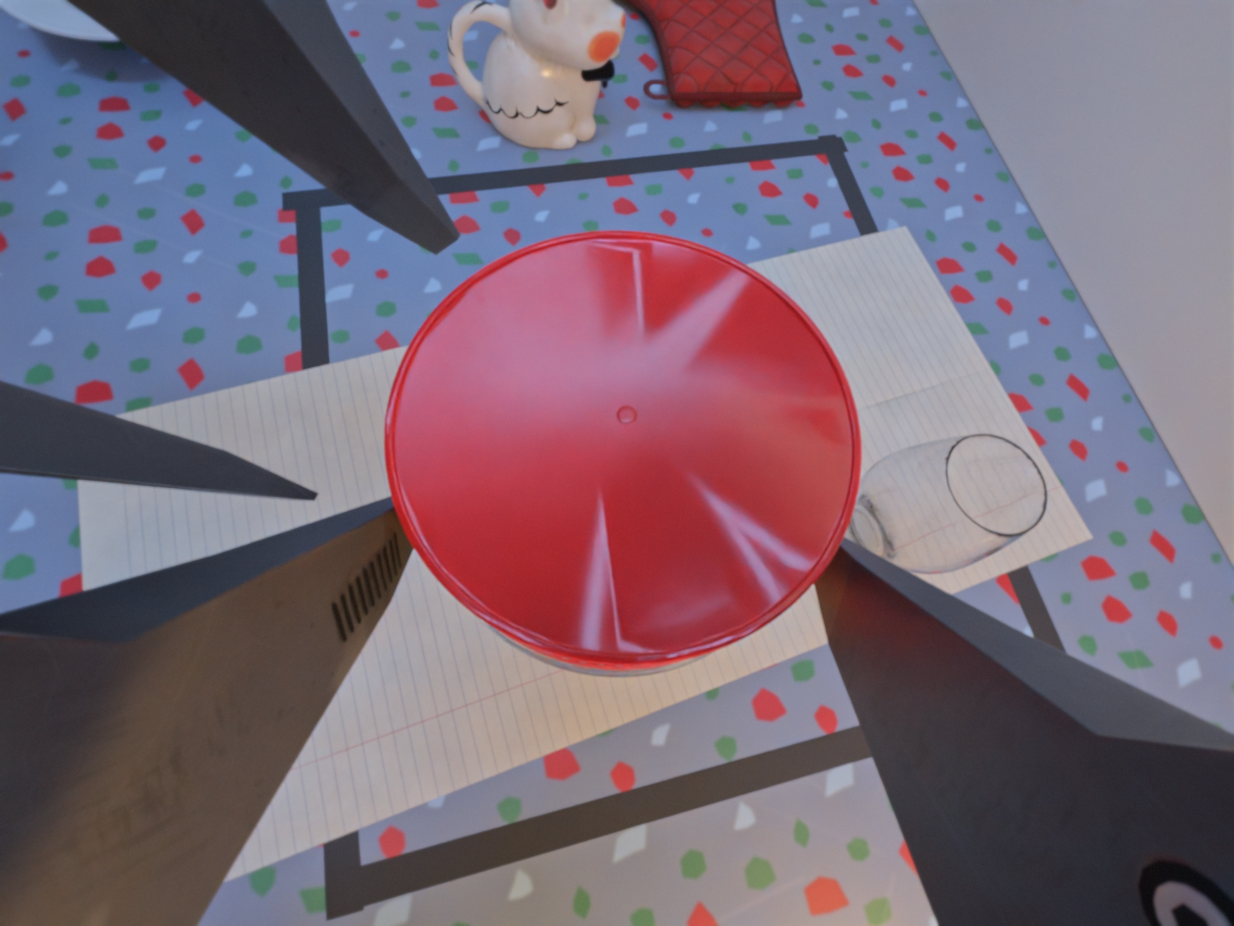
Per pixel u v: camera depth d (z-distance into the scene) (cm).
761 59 47.9
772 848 30.8
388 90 46.4
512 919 28.7
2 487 33.3
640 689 32.8
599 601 8.3
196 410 35.9
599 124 47.3
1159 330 40.7
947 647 6.9
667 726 32.3
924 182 48.6
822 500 9.1
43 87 43.3
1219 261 36.6
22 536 32.5
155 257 39.3
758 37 48.8
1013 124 48.7
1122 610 37.2
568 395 9.7
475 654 32.6
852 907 30.2
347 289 39.9
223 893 27.9
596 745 31.7
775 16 51.4
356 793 29.8
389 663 32.0
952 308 44.2
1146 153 39.5
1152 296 40.8
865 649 8.6
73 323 37.1
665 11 49.2
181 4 8.9
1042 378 42.9
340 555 8.1
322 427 36.3
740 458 9.3
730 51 47.8
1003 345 43.5
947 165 49.5
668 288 10.6
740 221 45.2
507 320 10.2
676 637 8.2
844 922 30.0
